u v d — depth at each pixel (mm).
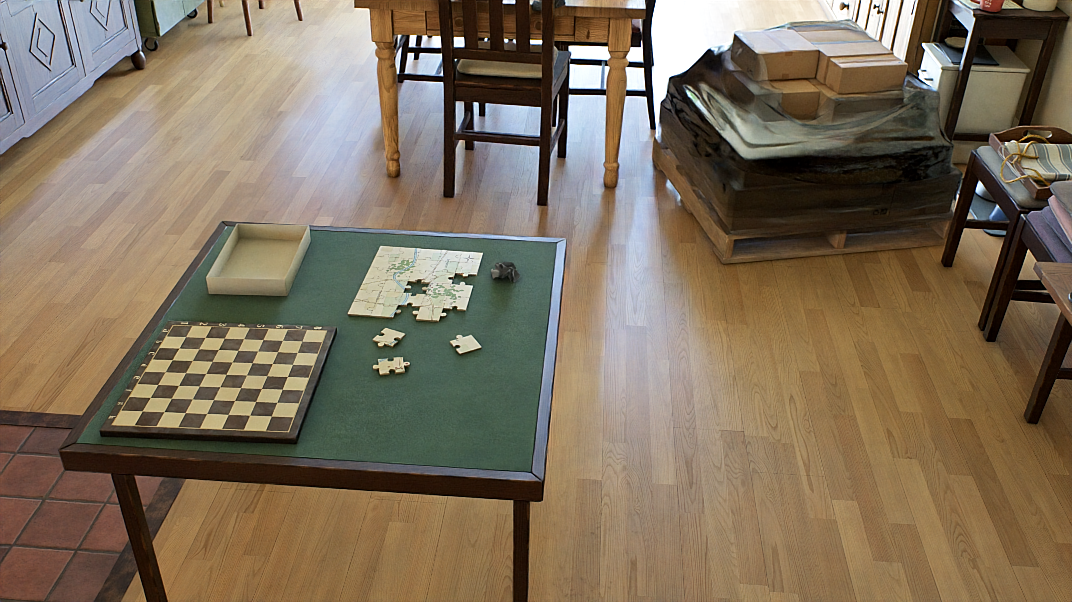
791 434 2805
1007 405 2929
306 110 4755
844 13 5693
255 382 1775
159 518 2493
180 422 1680
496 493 1611
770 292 3437
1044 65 4030
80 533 2451
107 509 2521
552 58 3680
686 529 2491
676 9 6228
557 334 1943
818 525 2510
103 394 1761
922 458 2728
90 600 2278
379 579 2342
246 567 2367
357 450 1648
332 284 2082
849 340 3200
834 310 3347
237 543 2430
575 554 2416
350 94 4937
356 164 4257
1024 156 3200
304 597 2294
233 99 4859
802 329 3249
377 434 1682
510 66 3845
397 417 1721
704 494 2597
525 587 1815
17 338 3142
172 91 4937
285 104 4815
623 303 3365
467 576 2353
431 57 5413
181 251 3615
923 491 2619
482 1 3680
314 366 1818
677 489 2611
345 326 1952
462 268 2137
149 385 1763
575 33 3755
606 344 3161
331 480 1624
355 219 3840
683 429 2816
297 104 4817
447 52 3732
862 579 2363
